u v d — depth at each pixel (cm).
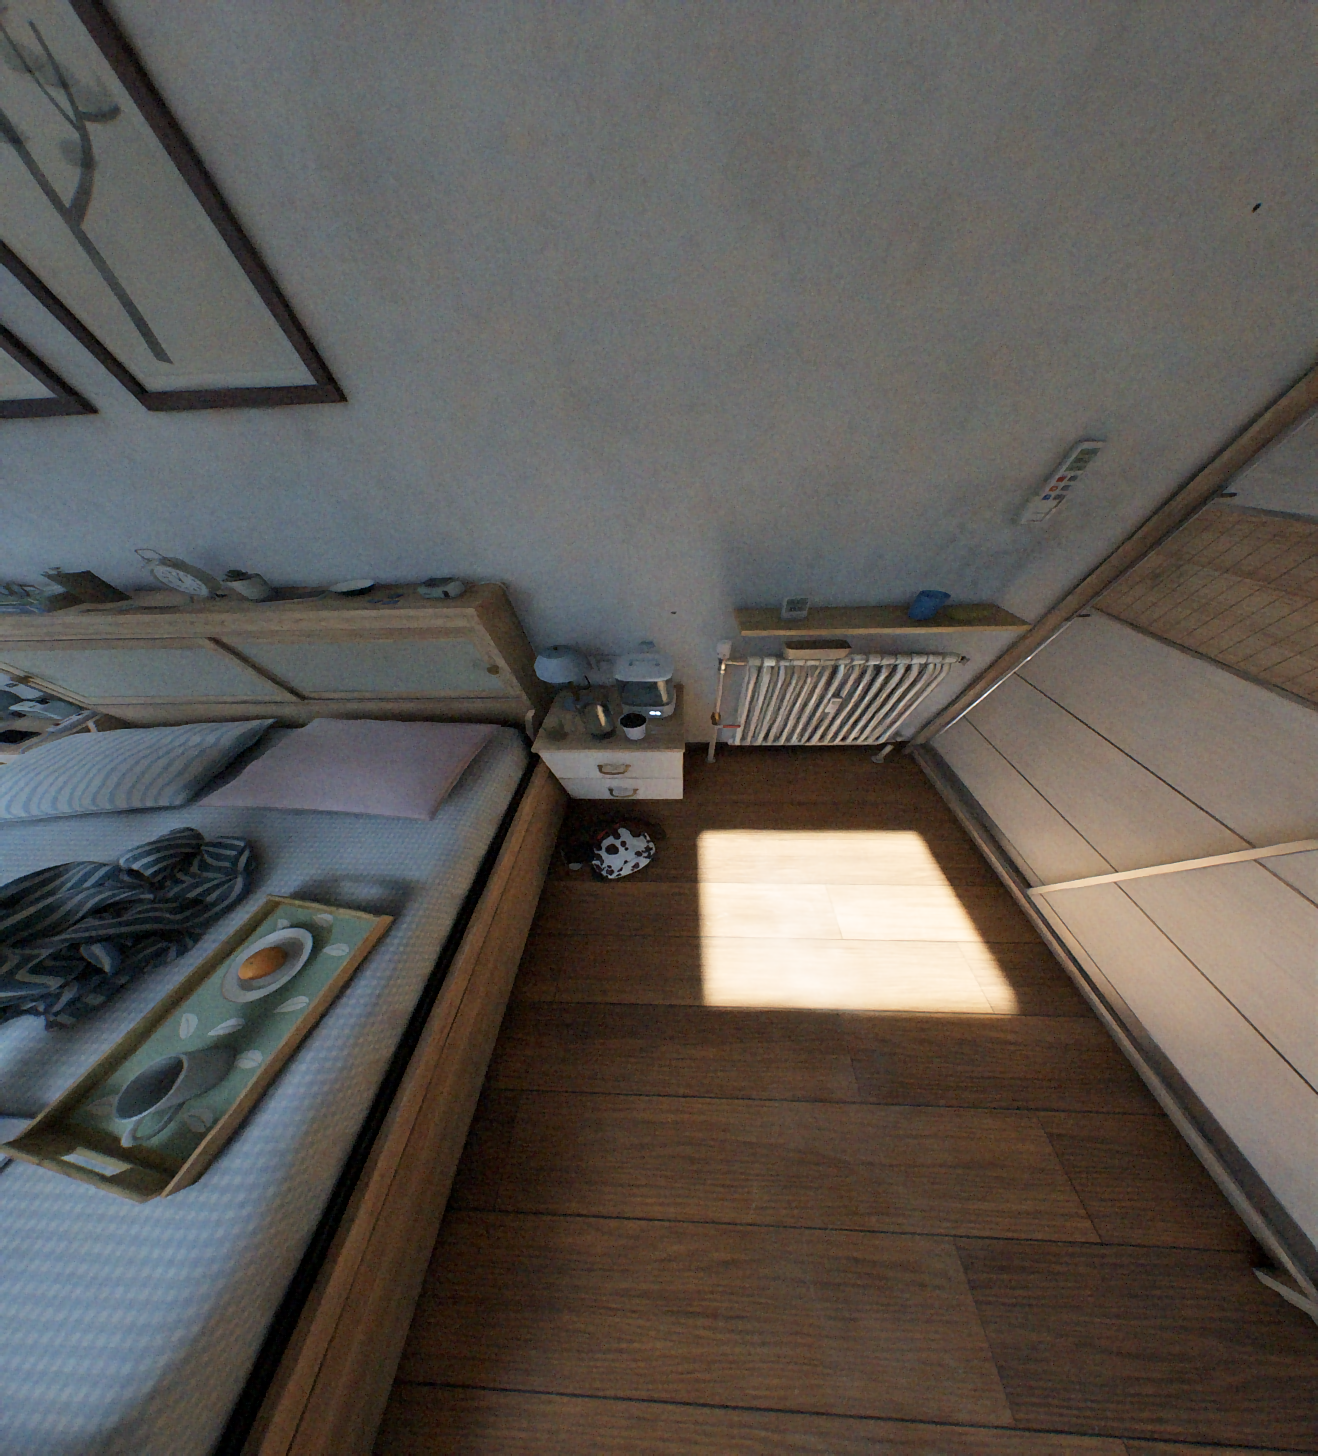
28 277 51.2
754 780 155.7
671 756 108.5
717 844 132.3
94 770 92.0
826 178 44.5
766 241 48.5
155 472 73.9
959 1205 69.9
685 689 132.5
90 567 93.1
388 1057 64.2
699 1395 57.0
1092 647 91.3
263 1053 55.6
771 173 44.3
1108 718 88.1
